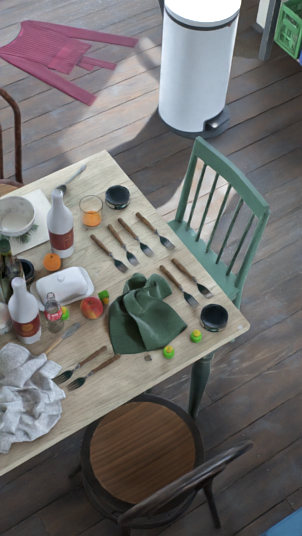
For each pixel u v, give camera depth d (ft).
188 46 10.682
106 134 12.110
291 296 10.329
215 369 9.642
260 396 9.433
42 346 6.981
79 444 9.010
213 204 11.276
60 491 8.671
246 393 9.453
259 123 12.323
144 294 7.079
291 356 9.778
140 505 5.816
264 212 7.605
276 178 11.612
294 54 12.500
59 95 12.616
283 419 9.256
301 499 8.676
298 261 10.685
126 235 7.771
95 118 12.309
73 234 7.418
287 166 11.767
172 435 7.537
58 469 8.823
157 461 7.376
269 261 10.673
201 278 7.472
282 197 11.386
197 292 7.372
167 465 7.353
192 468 7.326
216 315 7.109
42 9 13.991
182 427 7.580
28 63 13.050
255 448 9.028
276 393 9.462
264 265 10.630
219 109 11.945
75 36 13.511
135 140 12.031
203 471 5.851
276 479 8.809
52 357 6.915
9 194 8.065
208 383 9.523
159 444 7.479
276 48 13.464
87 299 7.048
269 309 10.197
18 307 6.476
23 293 6.382
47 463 8.863
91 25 13.742
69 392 6.712
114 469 7.318
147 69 13.053
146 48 13.389
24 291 6.381
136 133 12.124
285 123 12.335
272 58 13.298
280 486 8.761
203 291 7.372
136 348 6.985
